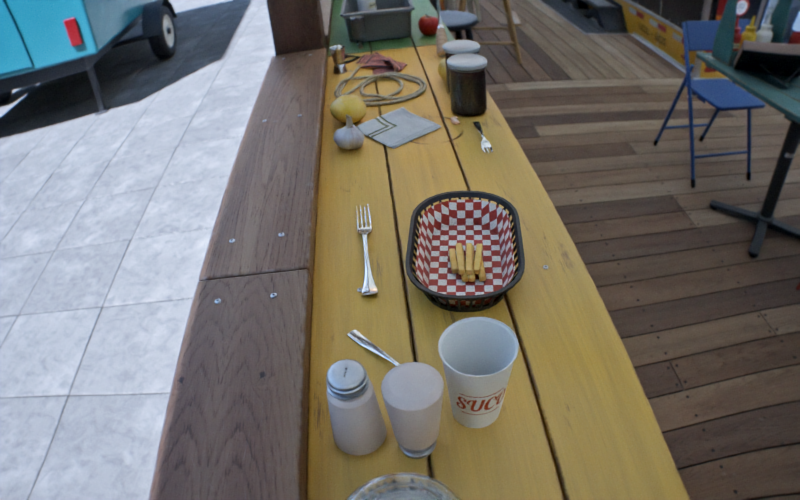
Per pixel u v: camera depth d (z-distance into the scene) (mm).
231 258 779
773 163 2699
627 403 577
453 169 1009
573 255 790
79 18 3634
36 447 1680
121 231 2747
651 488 488
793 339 1727
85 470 1602
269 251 783
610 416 568
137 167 3323
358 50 1619
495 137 1094
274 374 604
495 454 552
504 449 556
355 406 521
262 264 761
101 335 2128
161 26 4942
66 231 2828
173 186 3056
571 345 658
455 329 567
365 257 820
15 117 4715
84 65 3910
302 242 792
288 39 1494
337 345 699
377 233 877
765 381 1608
